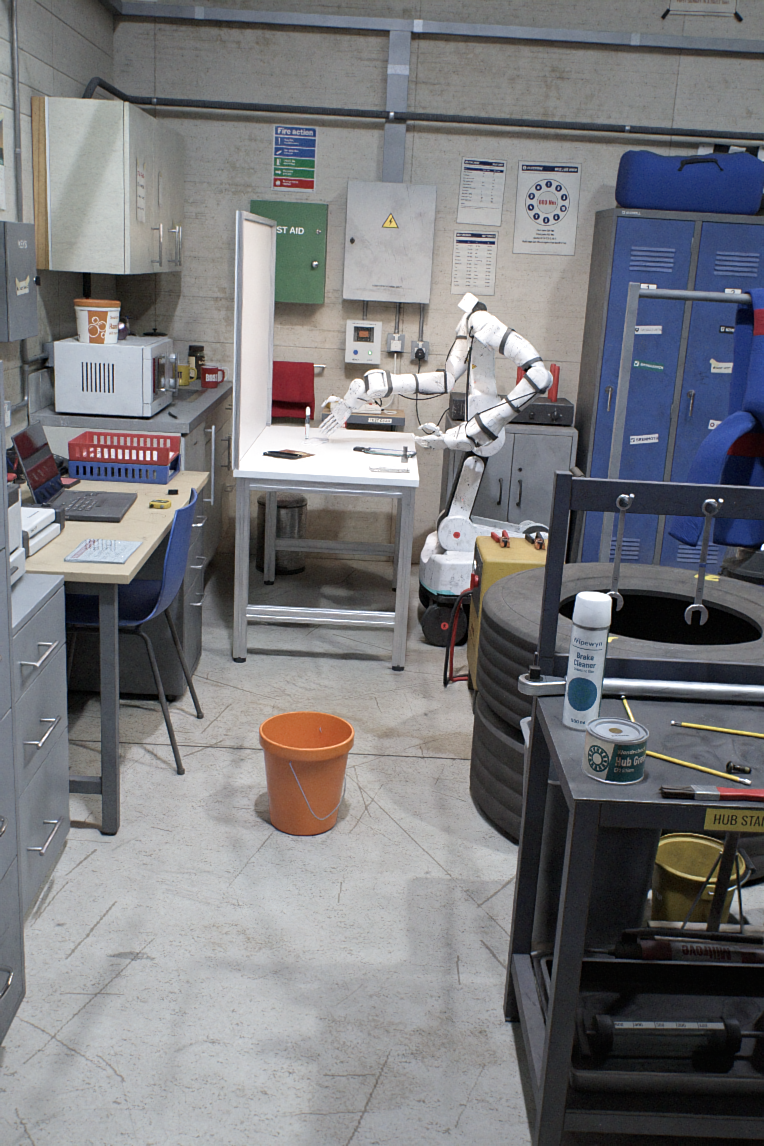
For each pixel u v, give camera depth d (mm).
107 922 2642
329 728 3204
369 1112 2101
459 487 4650
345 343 5594
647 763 1872
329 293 5529
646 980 2238
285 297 5384
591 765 1801
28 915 2652
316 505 5817
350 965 2533
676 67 5258
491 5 5184
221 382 5312
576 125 5237
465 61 5248
